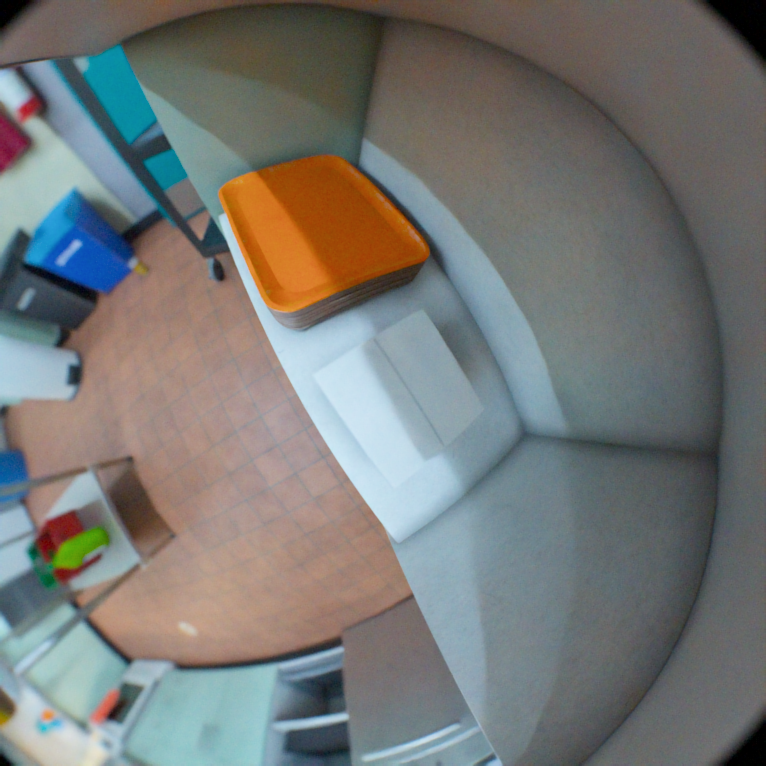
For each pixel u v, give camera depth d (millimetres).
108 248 391
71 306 371
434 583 204
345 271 266
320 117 183
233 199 233
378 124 211
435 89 97
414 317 229
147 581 481
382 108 172
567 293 186
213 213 281
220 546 646
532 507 224
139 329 630
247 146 183
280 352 310
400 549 306
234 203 233
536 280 220
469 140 143
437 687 260
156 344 655
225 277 747
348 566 759
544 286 213
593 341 179
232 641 543
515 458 353
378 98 155
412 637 533
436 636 126
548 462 277
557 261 174
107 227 356
